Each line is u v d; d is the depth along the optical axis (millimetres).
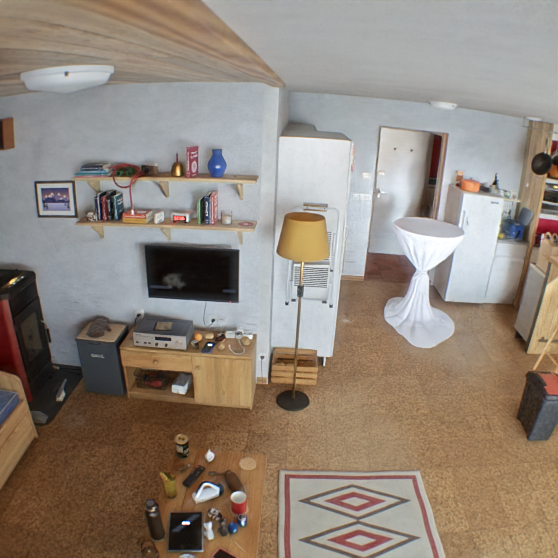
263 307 3606
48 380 3683
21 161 3190
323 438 3281
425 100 4174
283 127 4100
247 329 3692
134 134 3098
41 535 2209
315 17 571
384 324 5033
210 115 3032
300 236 2970
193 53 1092
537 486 2744
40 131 3093
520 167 5465
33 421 3145
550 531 2339
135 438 3146
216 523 2054
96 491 2629
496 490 2752
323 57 1112
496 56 701
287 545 2379
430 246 4533
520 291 5504
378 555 2313
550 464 2939
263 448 3155
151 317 3562
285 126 4584
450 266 5447
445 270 5633
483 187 5211
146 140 3114
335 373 4096
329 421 3467
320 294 3922
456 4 398
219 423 3383
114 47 881
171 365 3393
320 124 5414
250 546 1938
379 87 2545
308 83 2755
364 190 5719
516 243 5277
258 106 2997
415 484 2842
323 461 3056
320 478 2896
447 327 4978
